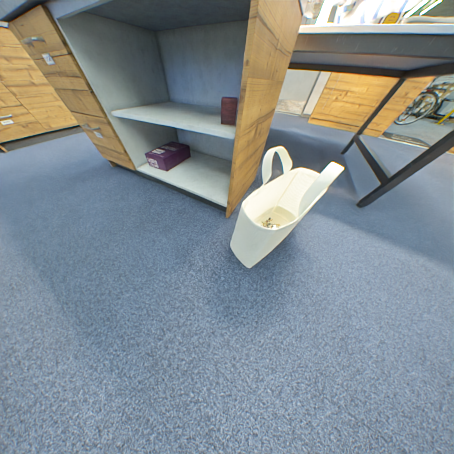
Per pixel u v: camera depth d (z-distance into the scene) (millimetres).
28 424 269
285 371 348
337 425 286
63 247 569
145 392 314
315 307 453
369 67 961
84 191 838
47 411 283
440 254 612
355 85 1851
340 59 826
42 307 419
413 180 1134
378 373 344
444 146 482
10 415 275
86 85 494
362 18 710
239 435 277
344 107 2074
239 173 533
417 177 1181
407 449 262
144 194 831
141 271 517
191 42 564
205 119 502
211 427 283
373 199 752
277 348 380
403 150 1731
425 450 261
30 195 799
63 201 769
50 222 660
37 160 1123
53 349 354
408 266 564
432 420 288
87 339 374
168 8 385
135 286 480
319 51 486
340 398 314
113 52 510
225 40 508
